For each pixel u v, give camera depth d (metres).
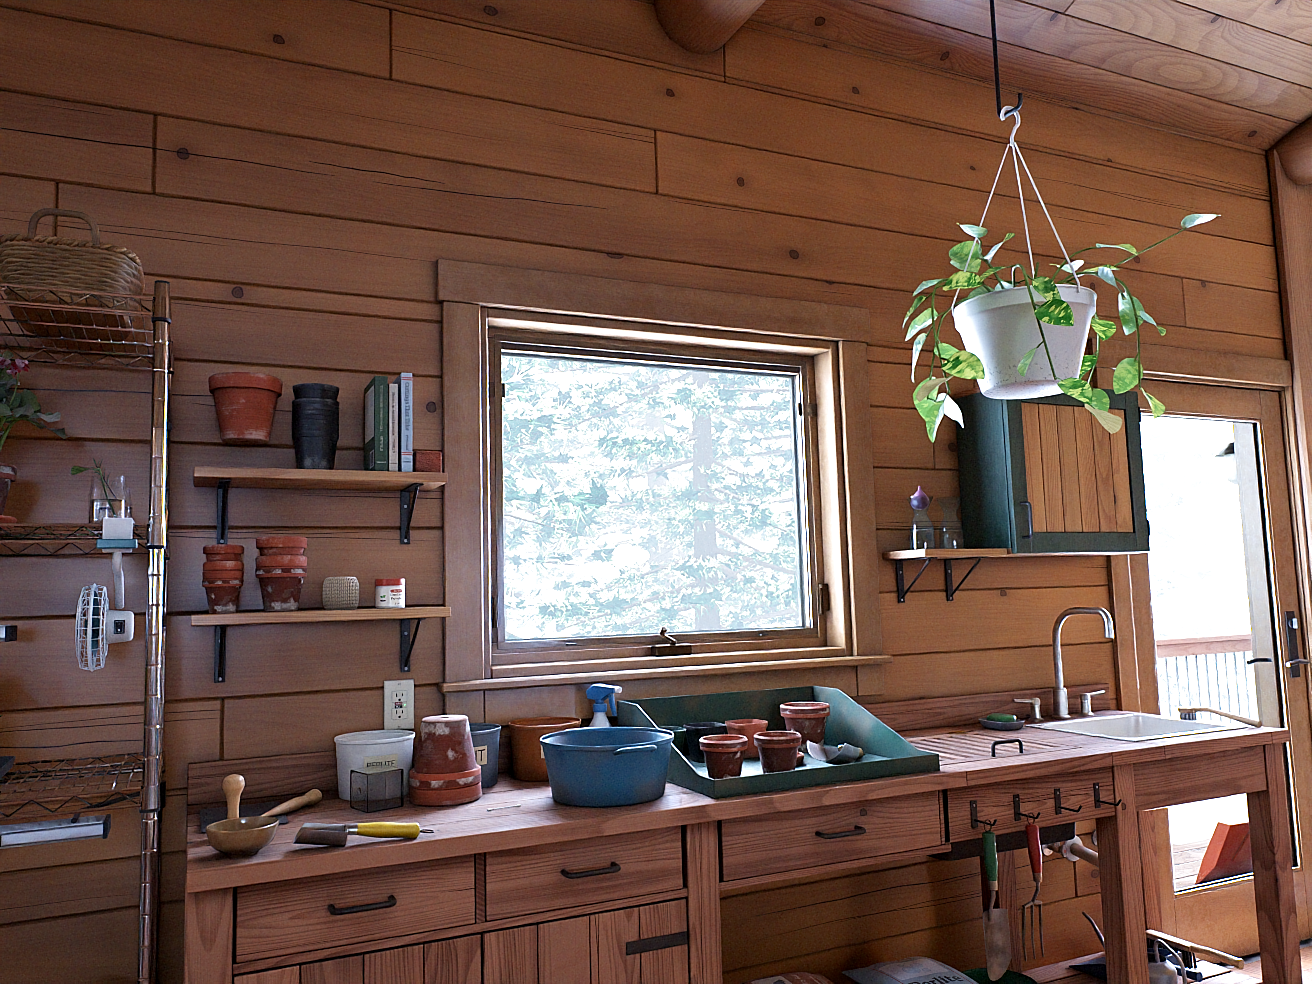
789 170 2.964
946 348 1.842
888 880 2.848
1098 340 1.799
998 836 2.389
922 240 3.155
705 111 2.862
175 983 2.078
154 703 1.682
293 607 2.120
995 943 2.221
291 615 2.051
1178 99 3.604
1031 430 2.976
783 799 2.037
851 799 2.106
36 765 1.926
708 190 2.837
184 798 2.121
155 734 1.678
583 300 2.609
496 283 2.513
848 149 3.069
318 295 2.348
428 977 1.737
